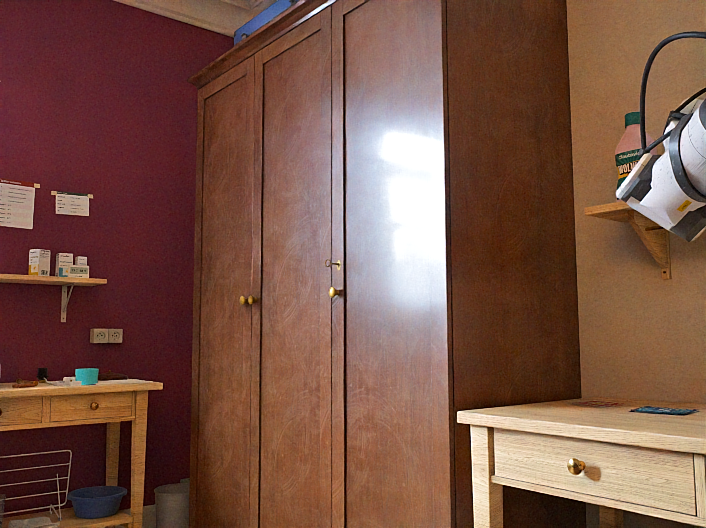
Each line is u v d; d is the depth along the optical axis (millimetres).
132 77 3347
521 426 1485
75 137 3148
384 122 2004
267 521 2367
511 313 1911
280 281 2397
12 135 2977
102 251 3183
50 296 3021
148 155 3366
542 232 2036
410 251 1882
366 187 2051
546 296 2022
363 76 2097
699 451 1188
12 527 2577
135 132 3333
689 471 1228
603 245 2068
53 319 3021
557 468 1442
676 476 1245
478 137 1884
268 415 2405
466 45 1884
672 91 1928
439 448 1739
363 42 2107
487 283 1856
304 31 2362
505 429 1555
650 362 1930
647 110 1983
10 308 2914
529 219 2001
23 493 2887
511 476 1534
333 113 2195
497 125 1942
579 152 2154
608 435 1323
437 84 1828
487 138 1908
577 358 2096
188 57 3550
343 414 2058
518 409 1669
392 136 1972
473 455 1616
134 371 3231
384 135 2000
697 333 1832
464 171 1835
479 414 1580
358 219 2072
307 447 2207
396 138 1957
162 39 3465
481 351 1817
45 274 2867
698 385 1822
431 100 1842
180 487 3093
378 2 2061
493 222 1894
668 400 1883
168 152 3434
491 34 1960
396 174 1948
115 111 3279
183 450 3353
